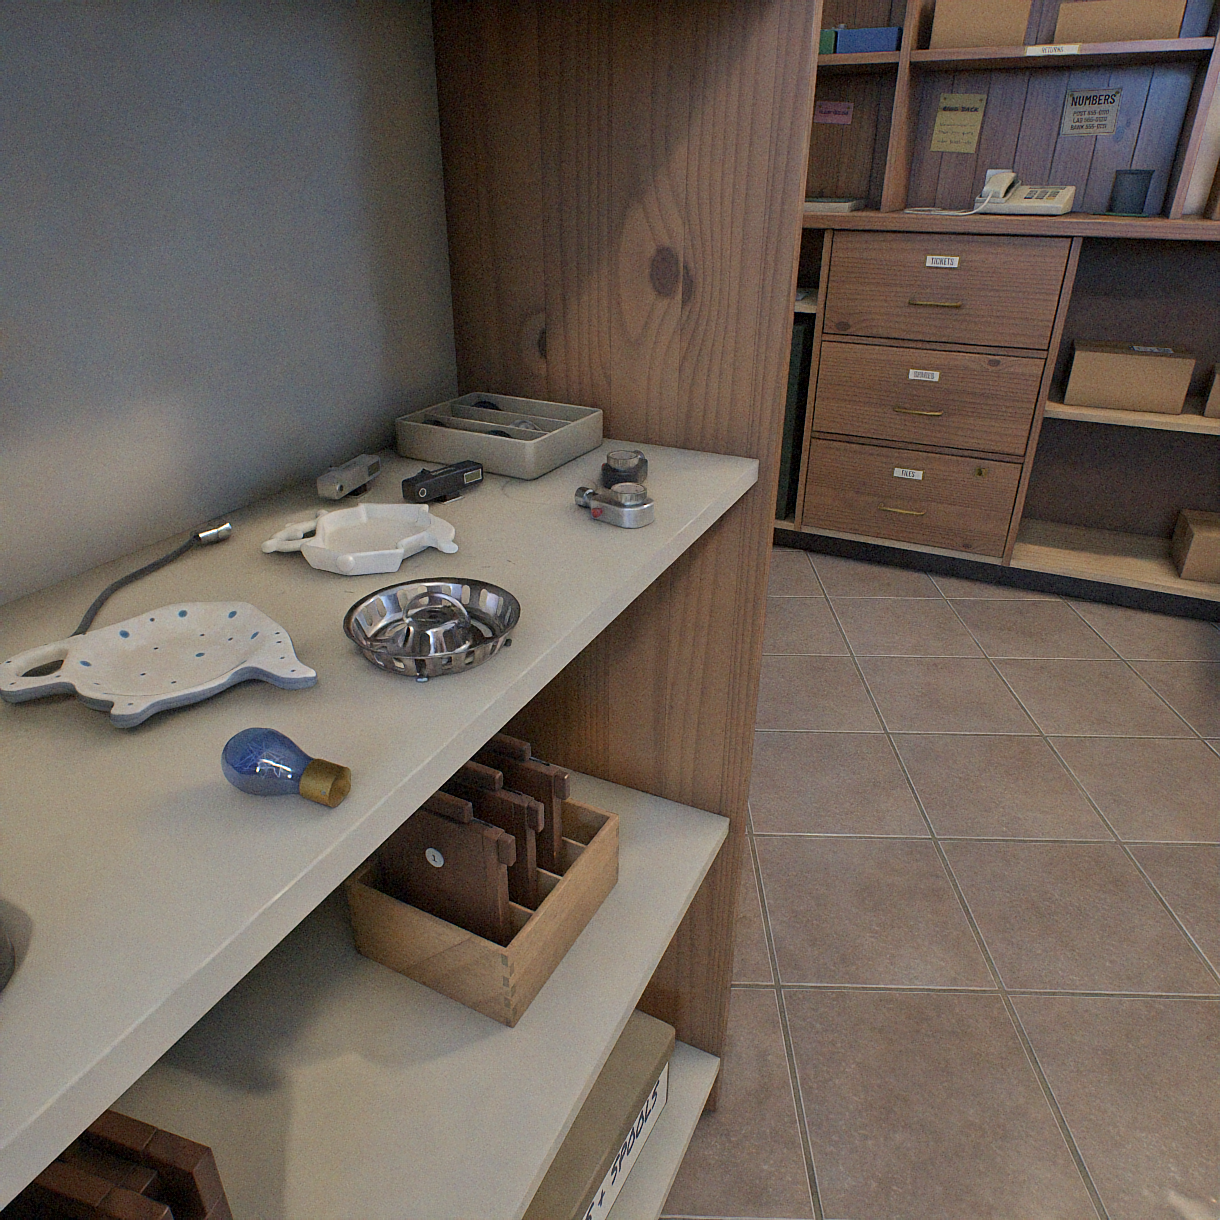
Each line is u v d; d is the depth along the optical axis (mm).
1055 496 2506
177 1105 598
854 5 2258
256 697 388
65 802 324
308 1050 635
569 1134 813
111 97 469
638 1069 871
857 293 2197
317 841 306
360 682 399
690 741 845
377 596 445
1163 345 2182
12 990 251
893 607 2247
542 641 434
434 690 393
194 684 384
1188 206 2131
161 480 542
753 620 762
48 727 367
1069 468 2462
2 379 448
